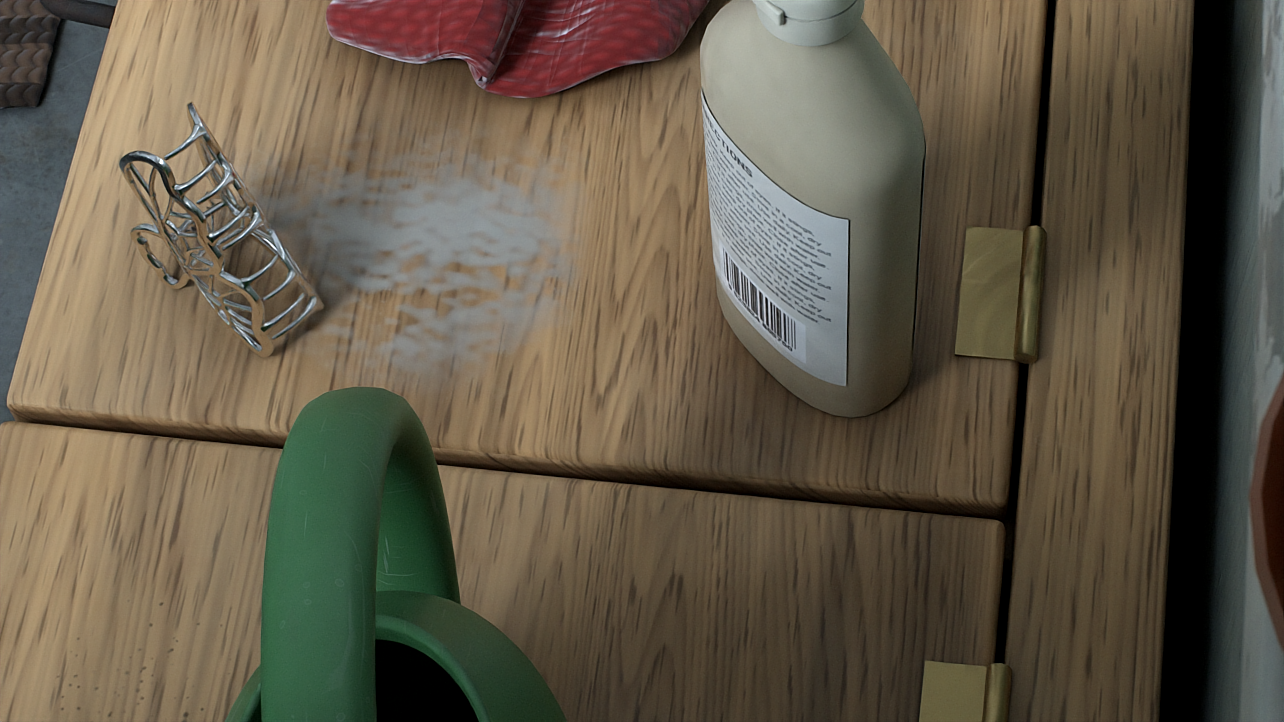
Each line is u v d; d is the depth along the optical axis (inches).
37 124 59.61
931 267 35.76
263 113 37.53
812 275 31.70
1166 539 33.72
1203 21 44.17
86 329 36.03
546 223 36.39
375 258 36.30
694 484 34.76
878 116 29.41
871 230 30.51
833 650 33.26
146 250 35.88
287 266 34.78
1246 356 32.91
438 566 30.96
